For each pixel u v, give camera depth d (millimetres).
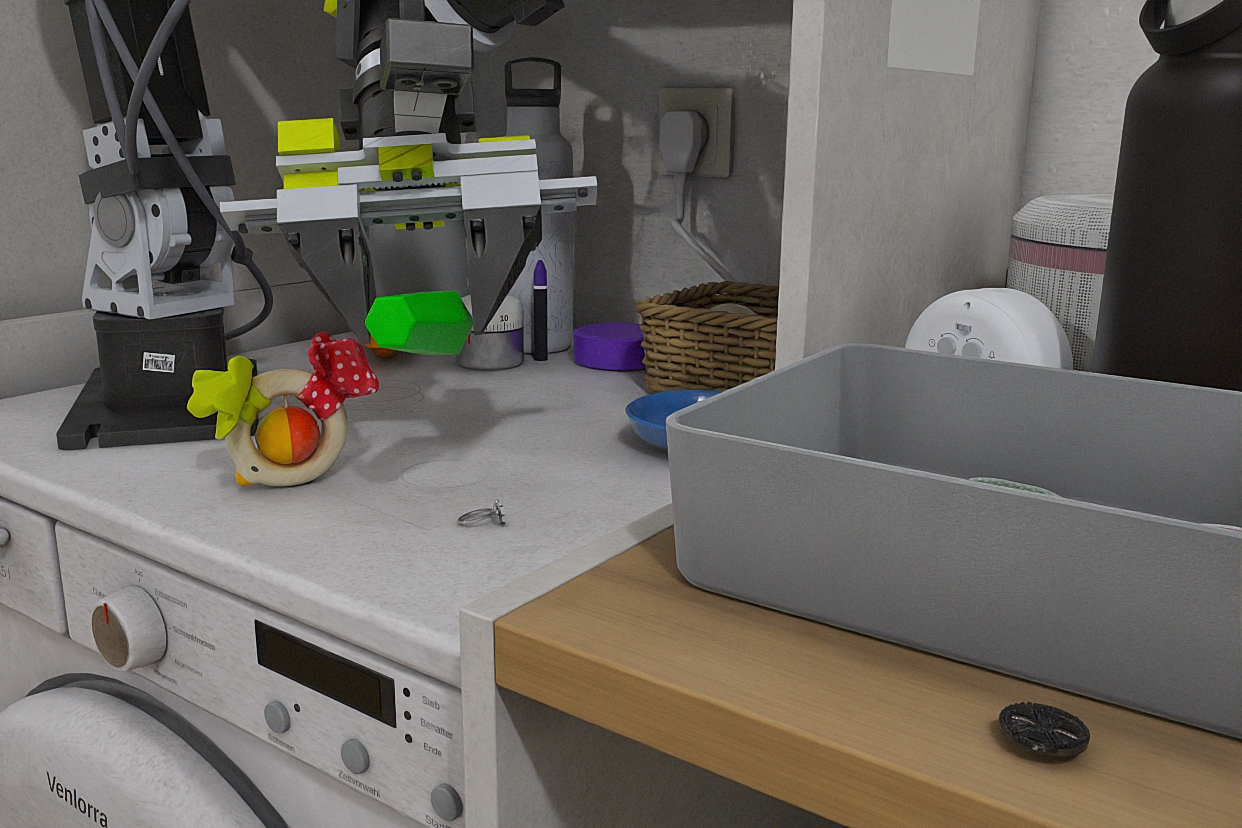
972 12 725
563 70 1121
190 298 798
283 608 540
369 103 603
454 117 615
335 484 668
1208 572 329
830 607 408
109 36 729
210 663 599
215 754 647
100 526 631
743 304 973
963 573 374
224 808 601
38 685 755
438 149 590
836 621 409
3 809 712
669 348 862
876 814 334
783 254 597
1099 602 351
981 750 335
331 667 531
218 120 796
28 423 787
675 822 569
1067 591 355
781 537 412
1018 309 594
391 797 527
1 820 719
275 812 621
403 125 586
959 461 563
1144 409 511
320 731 550
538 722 453
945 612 382
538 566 551
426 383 917
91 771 631
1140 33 809
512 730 439
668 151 1023
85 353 921
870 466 382
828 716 353
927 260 734
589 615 422
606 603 432
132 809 610
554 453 734
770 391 511
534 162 595
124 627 604
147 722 646
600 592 442
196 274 798
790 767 349
